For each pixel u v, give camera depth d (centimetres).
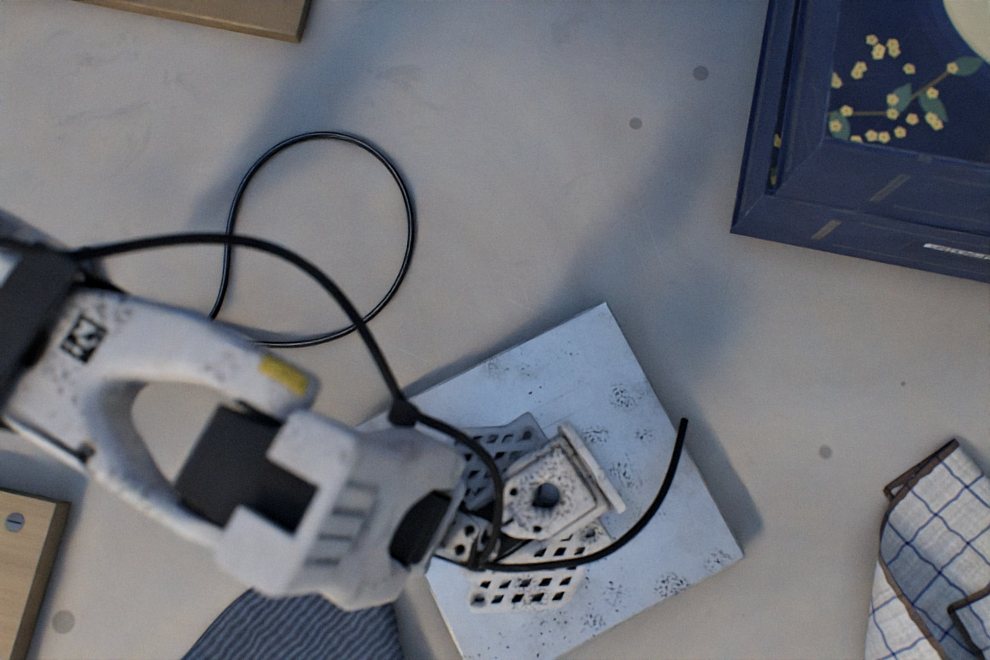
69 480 49.7
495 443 46.6
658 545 47.1
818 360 50.7
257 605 48.0
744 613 48.1
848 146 38.0
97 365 26.3
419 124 53.8
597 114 53.8
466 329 51.3
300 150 53.5
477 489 46.2
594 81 54.2
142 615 48.3
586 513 40.7
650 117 53.7
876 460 49.6
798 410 50.2
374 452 24.9
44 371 26.6
